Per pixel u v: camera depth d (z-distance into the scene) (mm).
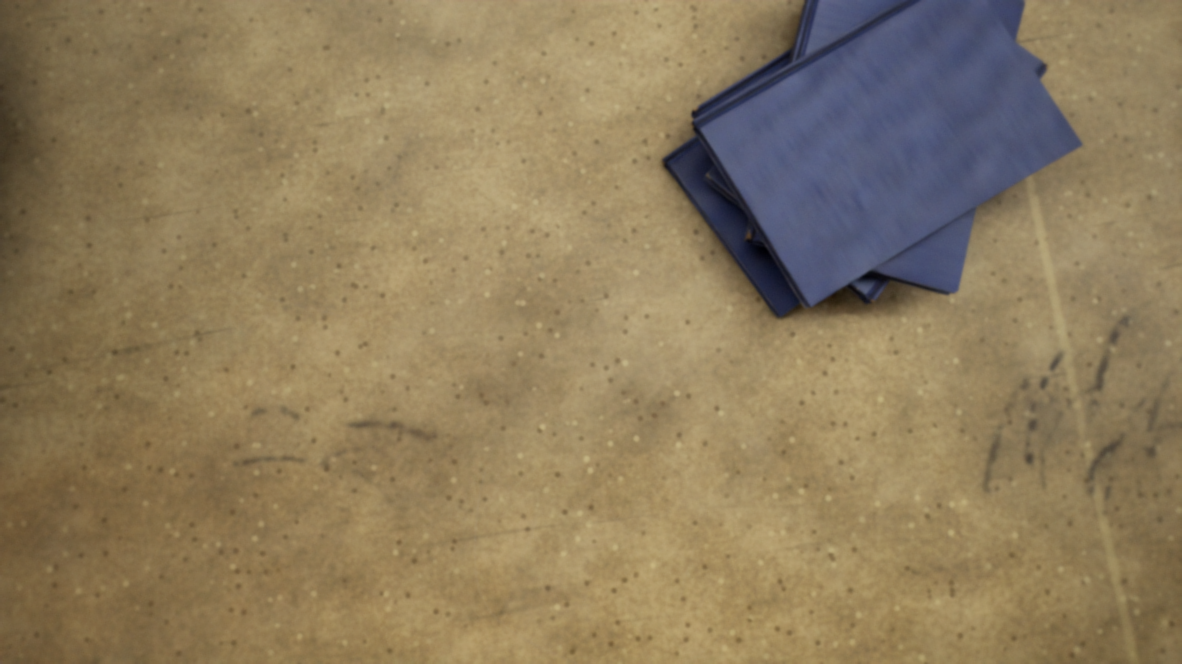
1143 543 386
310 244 401
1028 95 351
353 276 399
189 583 386
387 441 392
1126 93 406
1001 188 347
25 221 403
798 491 389
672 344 396
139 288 399
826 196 347
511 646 382
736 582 385
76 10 413
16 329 398
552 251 400
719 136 350
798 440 391
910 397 393
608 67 409
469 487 389
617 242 400
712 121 351
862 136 350
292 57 410
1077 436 390
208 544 387
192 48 411
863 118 350
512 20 411
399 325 397
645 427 392
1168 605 383
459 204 403
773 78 353
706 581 385
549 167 404
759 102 351
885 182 348
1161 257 399
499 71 409
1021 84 352
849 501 388
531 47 410
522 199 403
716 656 382
